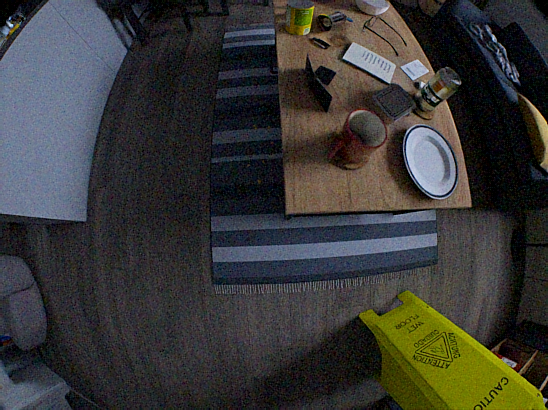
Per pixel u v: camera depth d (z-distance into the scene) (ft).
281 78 1.402
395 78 1.424
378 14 1.507
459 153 1.386
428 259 2.692
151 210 2.723
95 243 2.676
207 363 2.579
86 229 2.689
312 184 1.347
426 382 1.145
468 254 2.721
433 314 1.933
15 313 1.393
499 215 2.780
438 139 1.334
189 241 2.701
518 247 2.629
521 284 2.662
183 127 2.810
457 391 0.842
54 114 1.601
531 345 1.300
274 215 2.714
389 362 2.062
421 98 1.275
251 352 2.604
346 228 2.712
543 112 1.128
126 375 2.510
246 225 2.703
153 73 2.893
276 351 2.609
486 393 0.600
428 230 2.721
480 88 2.127
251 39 2.925
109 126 2.817
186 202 2.735
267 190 2.735
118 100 2.856
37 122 1.283
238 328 2.628
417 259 2.691
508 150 1.906
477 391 0.691
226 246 2.683
